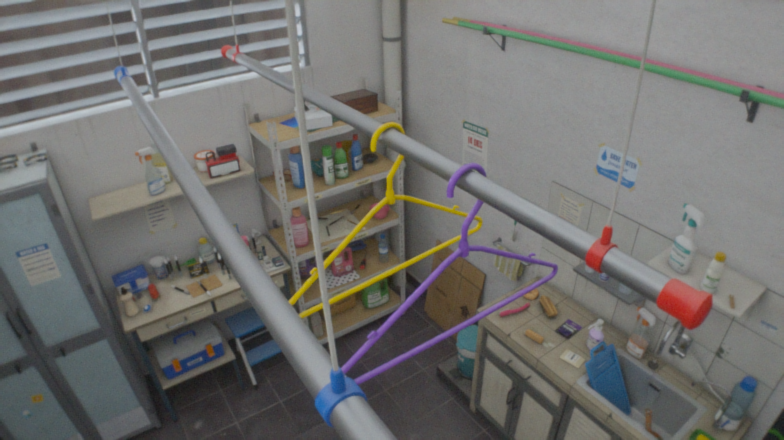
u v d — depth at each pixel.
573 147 2.210
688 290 0.354
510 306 2.488
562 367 2.126
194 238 2.867
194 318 2.598
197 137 2.623
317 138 2.603
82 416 2.415
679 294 0.354
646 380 2.085
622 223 2.101
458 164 0.553
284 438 2.757
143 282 2.619
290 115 2.838
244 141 2.798
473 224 3.045
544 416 2.279
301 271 3.230
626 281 0.390
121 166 2.440
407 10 2.894
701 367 1.945
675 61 1.675
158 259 2.703
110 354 2.382
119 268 2.658
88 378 2.359
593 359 2.064
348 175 2.942
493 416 2.685
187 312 2.556
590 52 1.844
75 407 2.369
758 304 1.672
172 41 2.386
